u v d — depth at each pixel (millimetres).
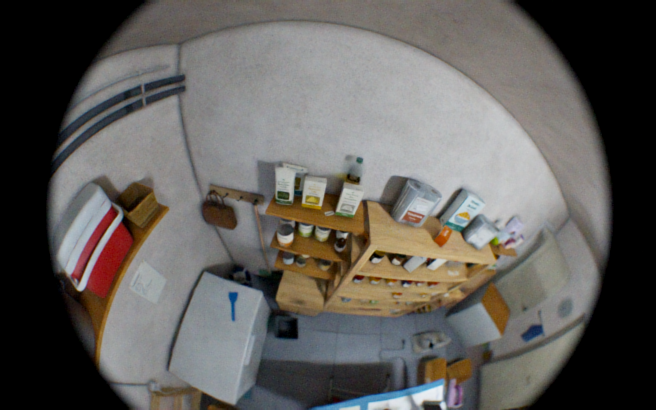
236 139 759
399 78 498
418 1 108
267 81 552
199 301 932
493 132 533
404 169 796
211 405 524
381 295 1346
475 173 724
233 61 466
